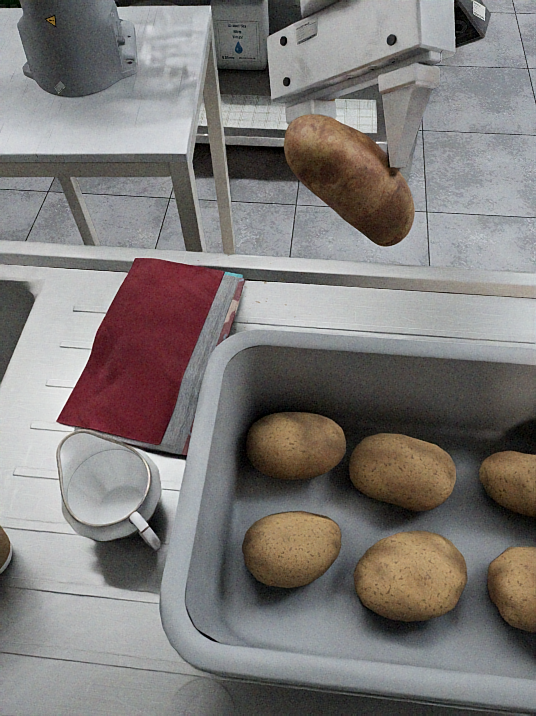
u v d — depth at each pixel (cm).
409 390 61.1
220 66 222.5
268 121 205.7
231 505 60.4
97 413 66.9
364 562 54.2
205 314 72.8
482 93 248.1
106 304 76.8
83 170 90.2
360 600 55.9
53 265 80.6
